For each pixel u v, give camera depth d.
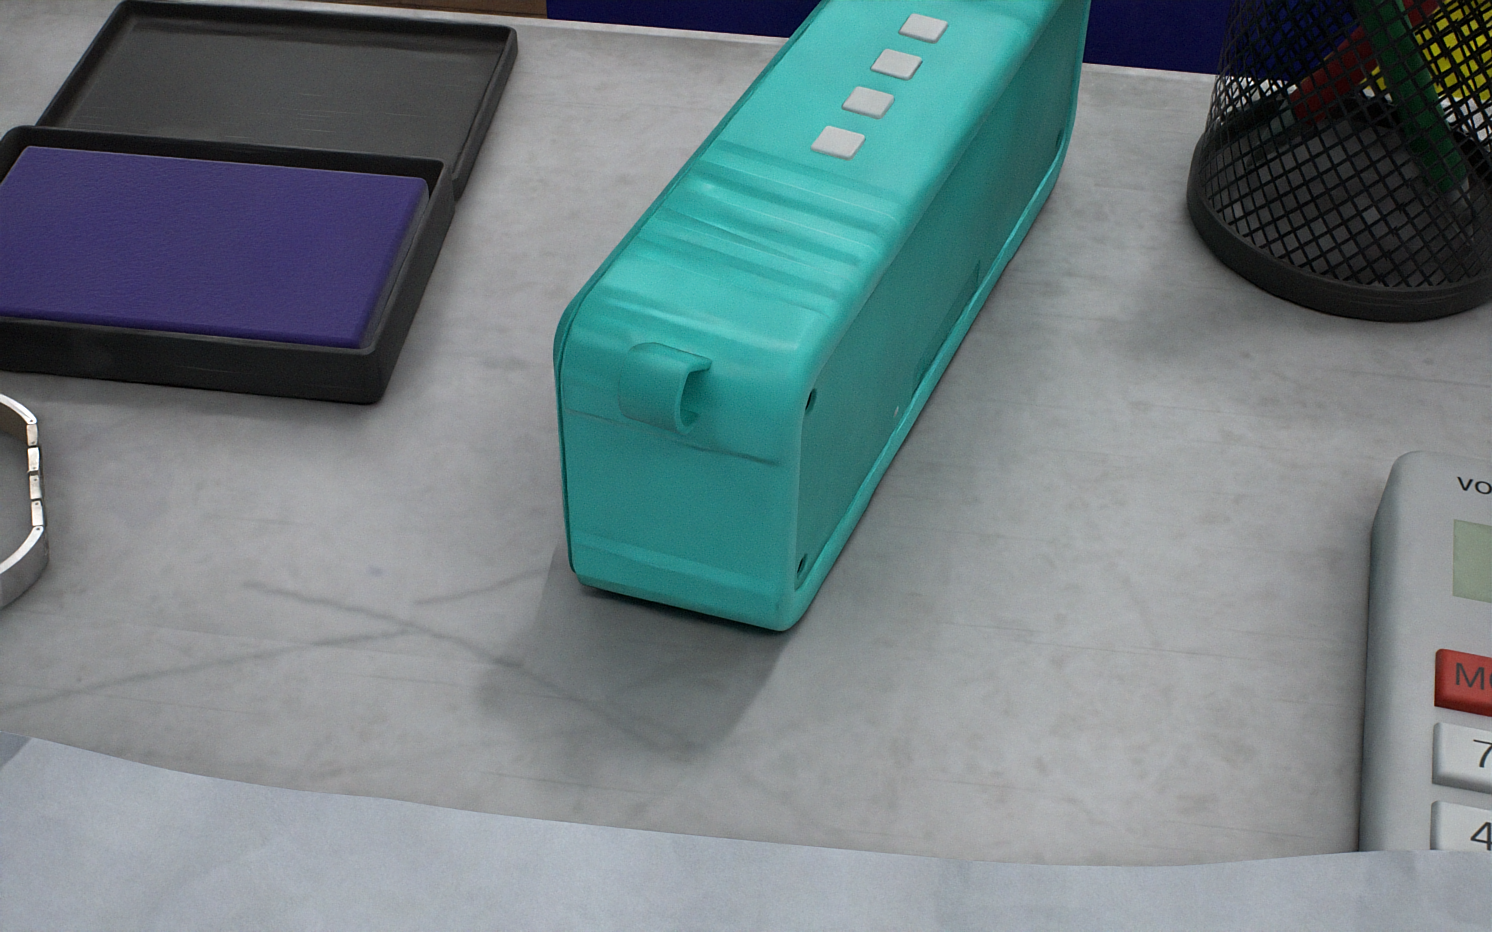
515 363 0.438
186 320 0.425
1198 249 0.471
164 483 0.409
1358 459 0.420
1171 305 0.456
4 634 0.378
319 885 0.336
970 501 0.409
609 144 0.499
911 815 0.351
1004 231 0.451
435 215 0.455
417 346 0.441
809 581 0.379
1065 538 0.401
